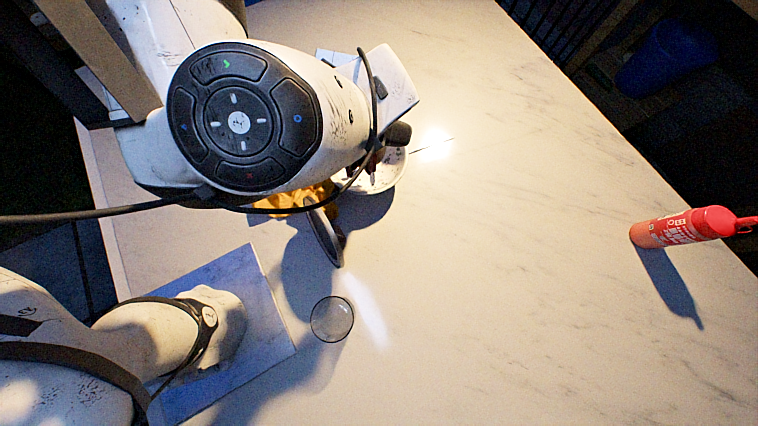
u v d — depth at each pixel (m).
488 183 0.680
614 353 0.564
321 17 0.852
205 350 0.457
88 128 0.177
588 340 0.571
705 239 0.510
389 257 0.622
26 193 1.446
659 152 1.497
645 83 1.203
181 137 0.125
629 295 0.600
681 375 0.552
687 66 1.063
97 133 0.719
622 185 0.681
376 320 0.581
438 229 0.643
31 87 1.657
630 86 1.254
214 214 0.652
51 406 0.211
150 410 0.531
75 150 1.519
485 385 0.545
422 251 0.627
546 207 0.662
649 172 0.692
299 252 0.625
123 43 0.151
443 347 0.566
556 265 0.619
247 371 0.541
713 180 1.347
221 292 0.576
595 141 0.719
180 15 0.156
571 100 0.759
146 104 0.153
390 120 0.254
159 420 0.526
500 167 0.694
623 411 0.532
